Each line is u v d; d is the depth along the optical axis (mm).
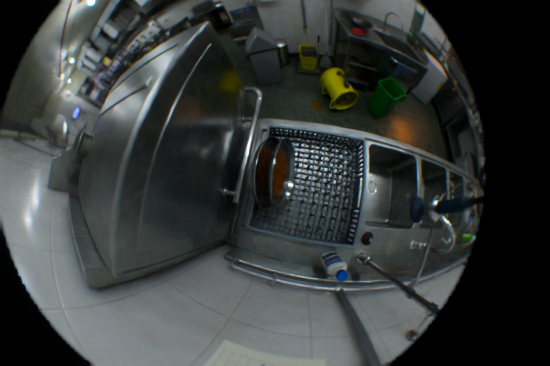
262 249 591
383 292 190
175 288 255
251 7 1086
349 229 485
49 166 424
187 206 324
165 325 126
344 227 503
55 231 133
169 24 3088
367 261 358
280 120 731
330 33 1097
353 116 1341
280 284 375
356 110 1336
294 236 512
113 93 375
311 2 761
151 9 1781
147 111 189
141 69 280
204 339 121
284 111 1681
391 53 531
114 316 81
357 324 102
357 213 454
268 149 547
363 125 1272
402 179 518
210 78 315
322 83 1400
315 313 208
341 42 1182
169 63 200
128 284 188
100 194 187
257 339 137
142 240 202
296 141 676
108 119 277
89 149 299
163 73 195
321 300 263
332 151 600
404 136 988
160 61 228
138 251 193
